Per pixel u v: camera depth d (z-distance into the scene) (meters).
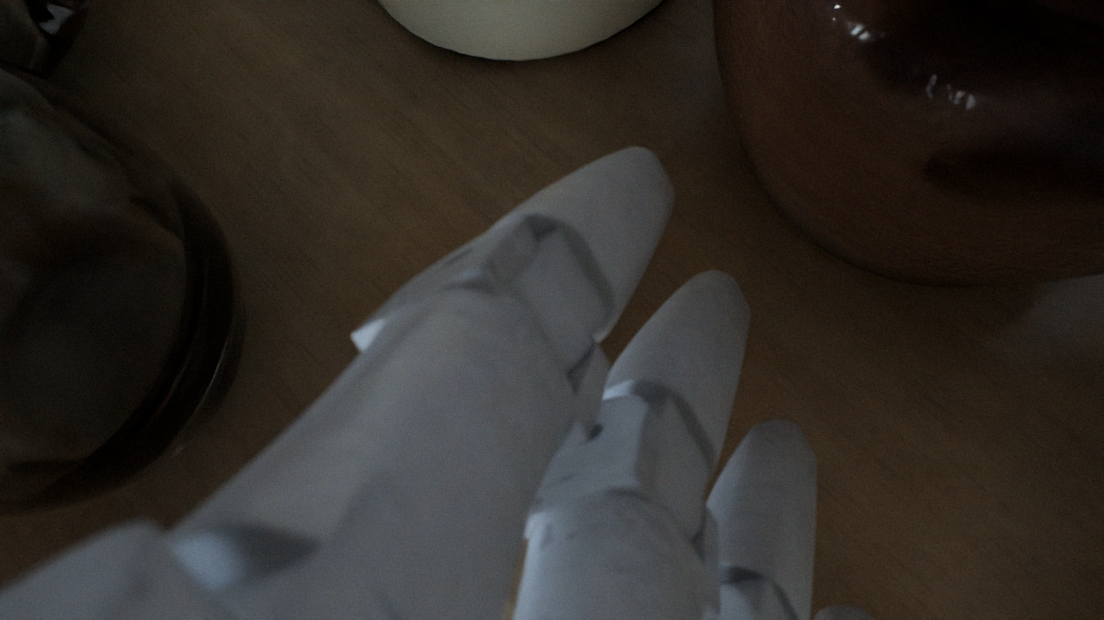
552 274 0.057
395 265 0.188
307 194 0.197
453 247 0.187
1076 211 0.098
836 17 0.095
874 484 0.159
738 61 0.131
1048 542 0.152
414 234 0.190
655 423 0.063
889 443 0.161
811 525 0.083
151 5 0.222
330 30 0.210
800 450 0.090
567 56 0.198
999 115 0.088
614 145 0.189
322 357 0.184
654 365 0.073
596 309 0.063
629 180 0.075
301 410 0.181
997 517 0.155
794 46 0.104
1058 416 0.158
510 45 0.190
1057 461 0.156
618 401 0.068
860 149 0.111
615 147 0.189
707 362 0.077
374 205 0.193
